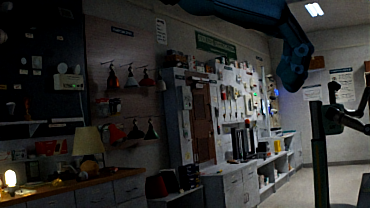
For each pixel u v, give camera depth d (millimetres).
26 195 1732
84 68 2888
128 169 2619
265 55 7581
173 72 3897
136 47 3602
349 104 7190
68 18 2633
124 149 3326
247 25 386
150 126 3473
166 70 3939
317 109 3177
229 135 5427
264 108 6853
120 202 2389
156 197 3164
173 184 3459
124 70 3404
